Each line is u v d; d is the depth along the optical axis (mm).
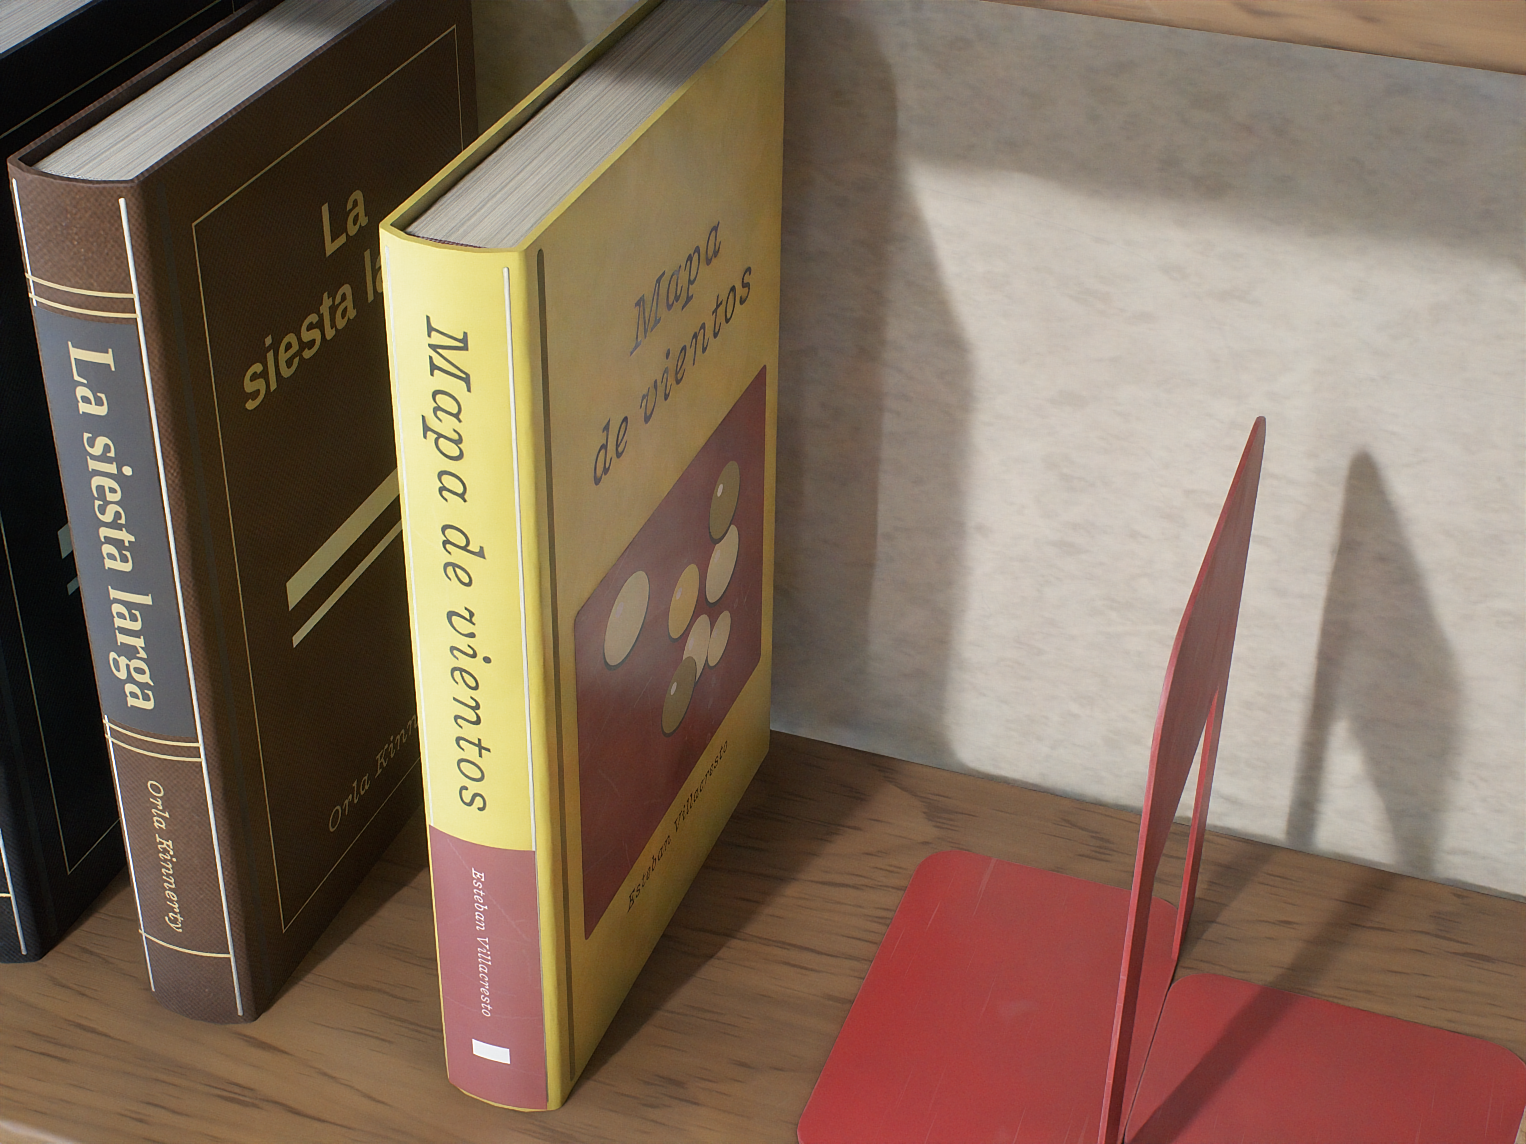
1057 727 711
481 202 483
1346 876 666
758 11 569
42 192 485
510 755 524
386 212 589
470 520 491
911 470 681
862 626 716
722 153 558
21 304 561
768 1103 590
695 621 611
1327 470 635
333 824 631
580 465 510
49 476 586
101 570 536
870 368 667
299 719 599
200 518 532
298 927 623
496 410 476
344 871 644
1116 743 707
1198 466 648
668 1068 599
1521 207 580
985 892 655
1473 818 678
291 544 576
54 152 500
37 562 589
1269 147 594
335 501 594
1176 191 608
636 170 506
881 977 626
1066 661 697
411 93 589
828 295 660
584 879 568
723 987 624
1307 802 694
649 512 560
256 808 586
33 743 604
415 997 619
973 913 648
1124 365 640
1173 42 588
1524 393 605
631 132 514
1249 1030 612
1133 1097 591
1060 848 674
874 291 654
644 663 578
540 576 500
